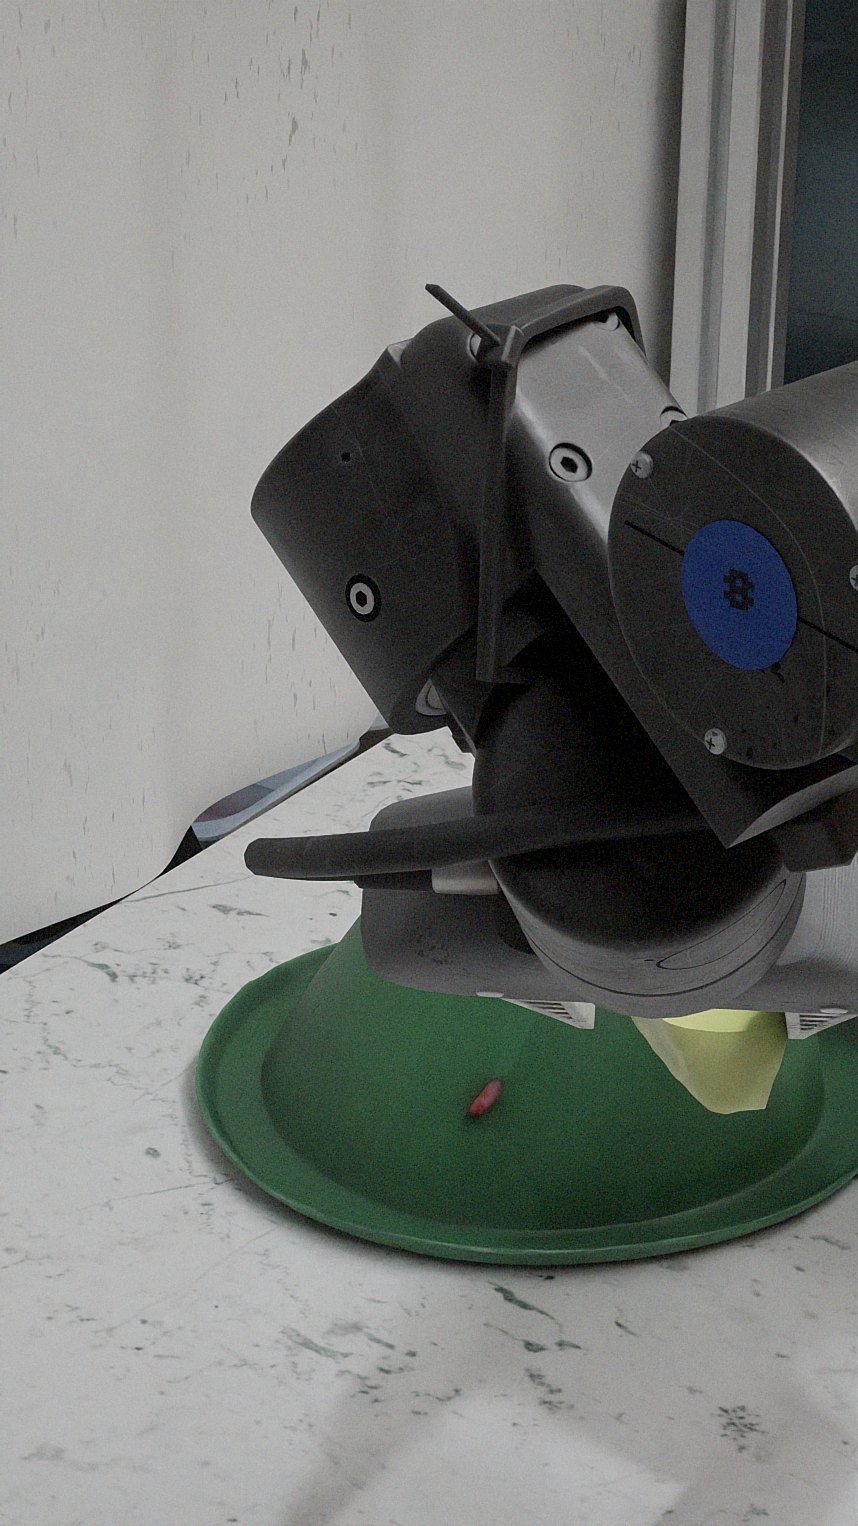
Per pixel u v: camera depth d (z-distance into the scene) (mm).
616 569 540
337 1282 1125
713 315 1601
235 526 1392
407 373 579
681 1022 806
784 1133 1182
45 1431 1053
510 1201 1146
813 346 2464
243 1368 1083
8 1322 1103
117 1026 1270
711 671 531
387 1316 1109
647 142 1584
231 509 1387
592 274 1574
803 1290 1124
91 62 1216
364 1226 1133
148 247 1273
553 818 572
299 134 1347
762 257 1578
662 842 578
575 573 563
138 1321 1105
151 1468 1037
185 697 1387
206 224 1324
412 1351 1092
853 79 2370
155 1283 1124
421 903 679
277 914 1349
